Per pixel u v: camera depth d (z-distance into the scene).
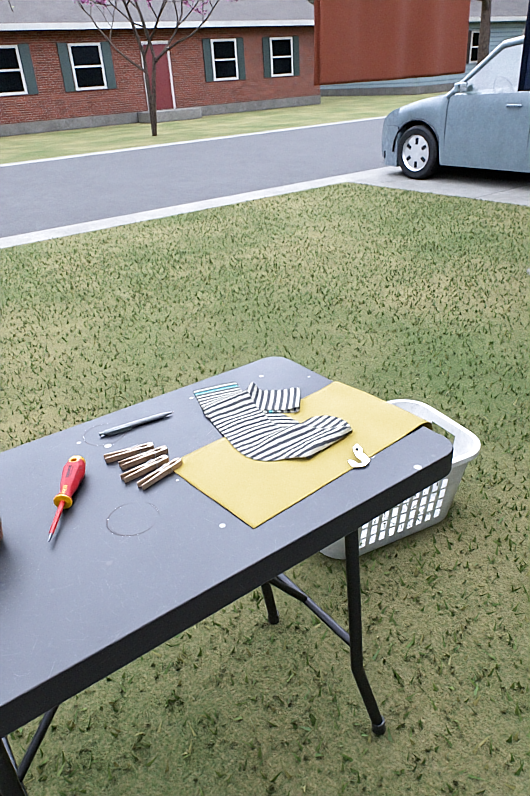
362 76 1.994
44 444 1.046
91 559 0.786
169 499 0.888
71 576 0.760
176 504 0.877
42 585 0.750
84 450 1.022
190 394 1.180
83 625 0.690
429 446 0.971
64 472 0.916
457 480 1.789
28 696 0.622
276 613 1.551
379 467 0.928
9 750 1.034
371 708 1.252
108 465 0.977
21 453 1.025
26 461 1.002
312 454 0.953
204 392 1.178
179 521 0.843
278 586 1.213
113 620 0.694
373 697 1.247
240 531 0.817
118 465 0.975
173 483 0.923
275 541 0.795
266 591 1.463
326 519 0.828
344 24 1.869
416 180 7.397
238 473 0.933
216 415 1.087
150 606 0.709
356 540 1.060
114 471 0.961
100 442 1.041
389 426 1.027
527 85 2.497
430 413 1.958
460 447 1.854
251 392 1.133
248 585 0.770
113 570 0.765
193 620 0.731
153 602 0.715
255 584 0.778
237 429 1.040
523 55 2.464
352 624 1.146
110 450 1.017
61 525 0.850
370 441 0.991
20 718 0.626
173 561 0.773
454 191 6.627
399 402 2.018
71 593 0.735
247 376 1.236
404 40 2.044
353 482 0.898
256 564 0.764
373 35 1.959
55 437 1.065
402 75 2.091
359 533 1.700
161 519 0.849
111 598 0.724
